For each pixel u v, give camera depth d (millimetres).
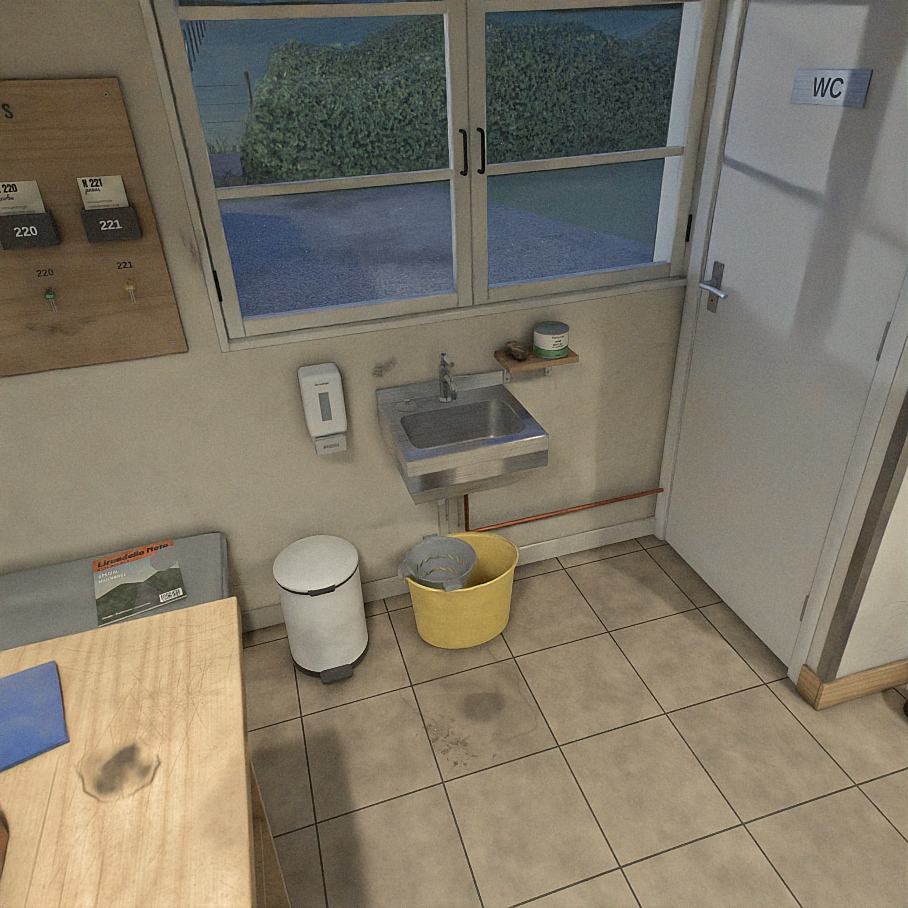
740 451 2115
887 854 1642
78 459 1881
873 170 1524
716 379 2161
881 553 1727
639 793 1779
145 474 1957
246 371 1902
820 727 1930
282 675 2151
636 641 2215
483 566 2351
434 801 1779
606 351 2226
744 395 2050
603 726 1950
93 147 1546
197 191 1682
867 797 1758
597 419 2347
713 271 2075
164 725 907
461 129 1783
